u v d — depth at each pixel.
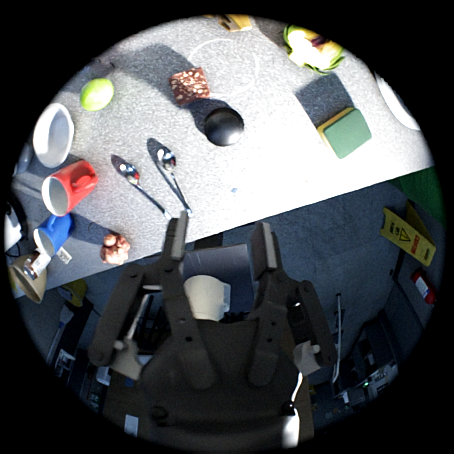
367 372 2.103
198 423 0.054
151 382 0.065
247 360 0.082
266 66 0.215
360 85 0.207
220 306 0.609
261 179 0.328
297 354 0.098
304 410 1.033
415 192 0.520
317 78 0.217
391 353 1.732
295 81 0.226
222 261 0.620
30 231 0.391
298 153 0.298
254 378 0.070
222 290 0.649
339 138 0.250
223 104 0.256
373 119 0.241
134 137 0.282
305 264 1.649
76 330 1.700
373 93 0.209
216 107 0.259
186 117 0.268
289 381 0.077
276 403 0.069
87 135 0.267
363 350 2.488
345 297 1.968
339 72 0.201
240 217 0.370
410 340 1.358
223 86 0.239
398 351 1.582
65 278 0.500
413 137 0.238
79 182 0.263
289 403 0.070
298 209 1.351
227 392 0.070
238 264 0.626
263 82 0.232
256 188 0.337
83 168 0.277
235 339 0.087
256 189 0.338
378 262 1.663
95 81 0.167
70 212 0.360
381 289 1.947
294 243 1.520
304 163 0.308
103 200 0.347
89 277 1.826
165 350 0.077
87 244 0.413
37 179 0.302
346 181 0.320
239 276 0.657
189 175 0.325
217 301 0.607
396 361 1.547
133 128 0.272
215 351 0.082
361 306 2.126
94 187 0.325
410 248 1.075
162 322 2.232
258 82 0.233
